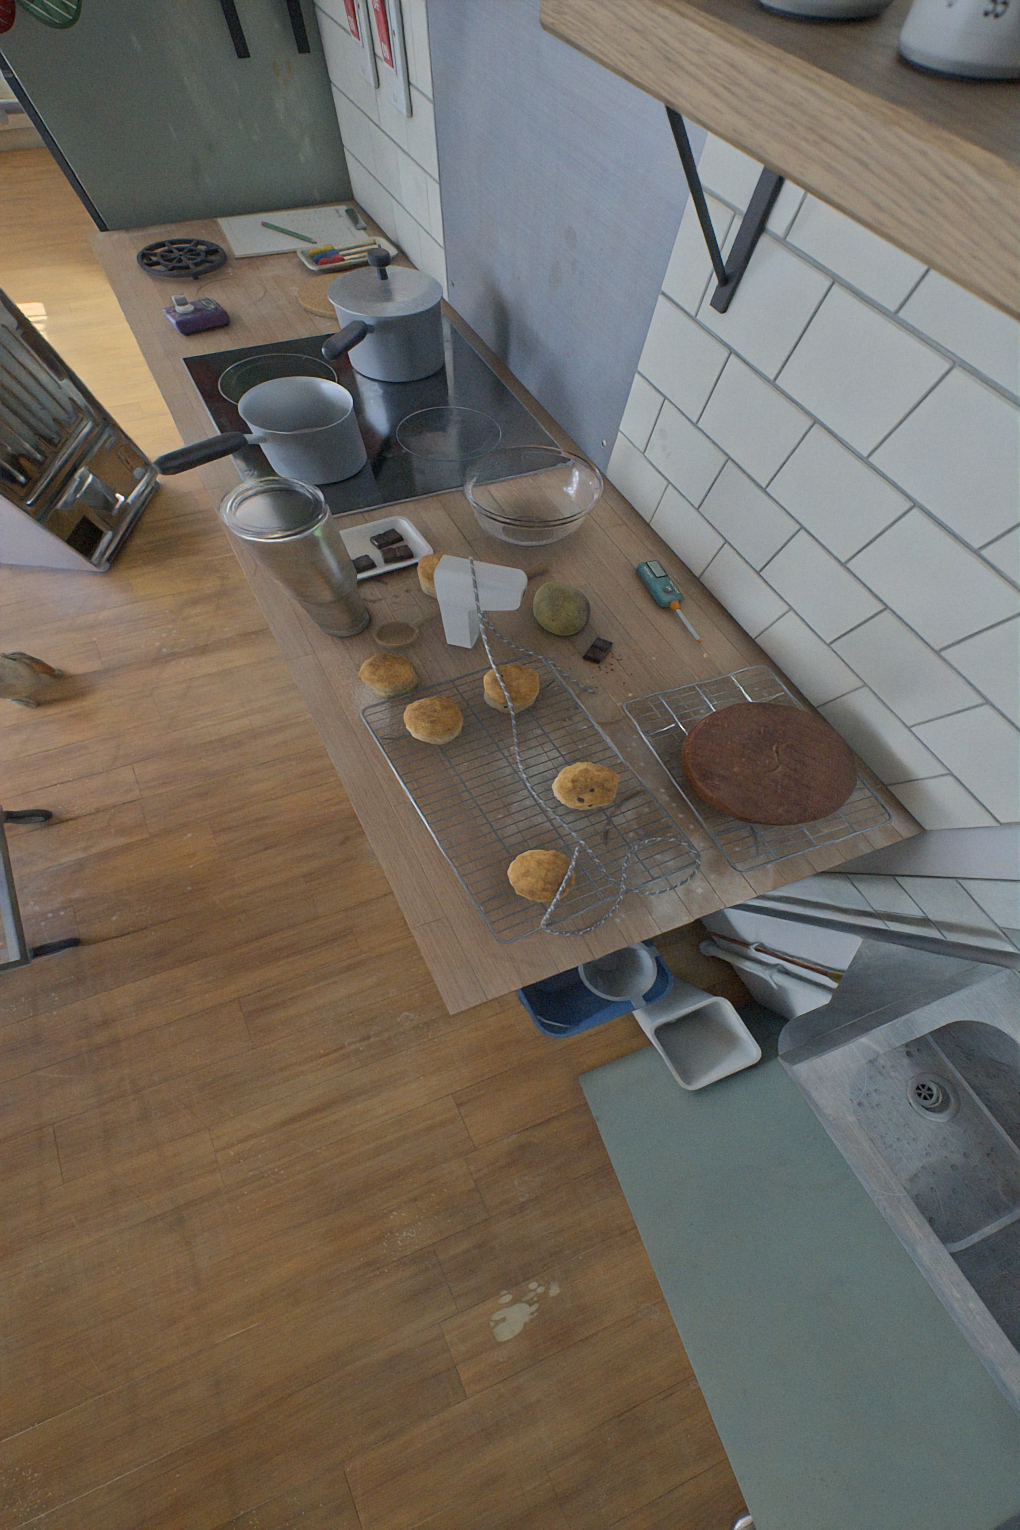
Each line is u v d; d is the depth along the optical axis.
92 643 1.577
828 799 0.445
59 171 2.806
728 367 0.432
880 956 0.600
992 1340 0.375
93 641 1.580
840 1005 0.521
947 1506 0.354
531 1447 0.915
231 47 0.758
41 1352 0.948
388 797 0.491
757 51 0.190
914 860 0.535
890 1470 0.381
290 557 0.401
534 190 0.535
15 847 1.320
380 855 0.468
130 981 1.201
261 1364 0.949
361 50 0.675
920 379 0.317
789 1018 1.079
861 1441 0.401
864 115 0.172
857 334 0.335
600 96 0.416
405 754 0.510
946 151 0.160
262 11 0.737
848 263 0.320
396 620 0.551
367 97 0.739
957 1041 0.521
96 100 0.764
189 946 1.235
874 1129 0.523
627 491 0.649
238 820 1.364
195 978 1.207
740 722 0.472
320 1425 0.919
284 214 0.932
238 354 0.758
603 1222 1.044
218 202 0.911
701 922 1.288
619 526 0.643
